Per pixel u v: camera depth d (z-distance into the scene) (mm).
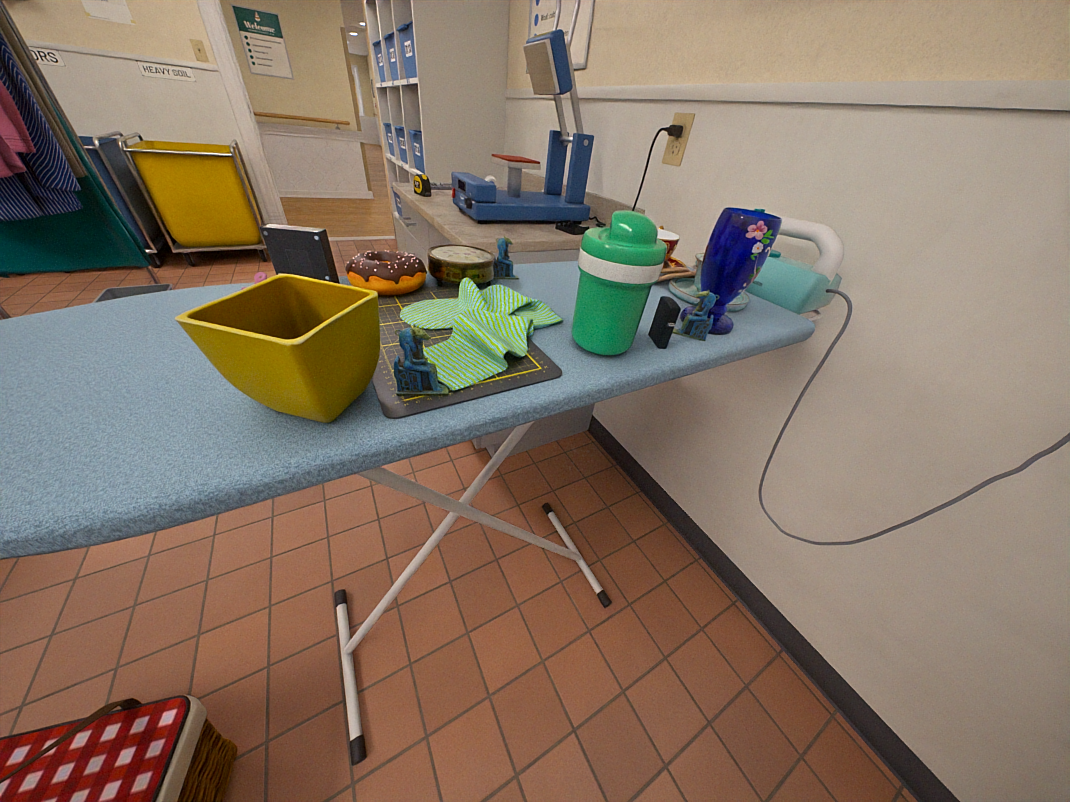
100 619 868
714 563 1145
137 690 775
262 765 709
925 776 749
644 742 801
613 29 1013
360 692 817
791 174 718
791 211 733
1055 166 457
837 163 651
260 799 673
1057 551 528
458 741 770
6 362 290
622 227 322
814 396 776
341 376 253
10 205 986
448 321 420
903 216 592
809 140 679
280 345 204
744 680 917
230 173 2415
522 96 1467
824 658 891
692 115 866
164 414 264
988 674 626
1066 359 484
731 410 964
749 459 950
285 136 4373
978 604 618
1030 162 472
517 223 1080
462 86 1493
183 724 565
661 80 921
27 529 190
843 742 836
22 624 841
